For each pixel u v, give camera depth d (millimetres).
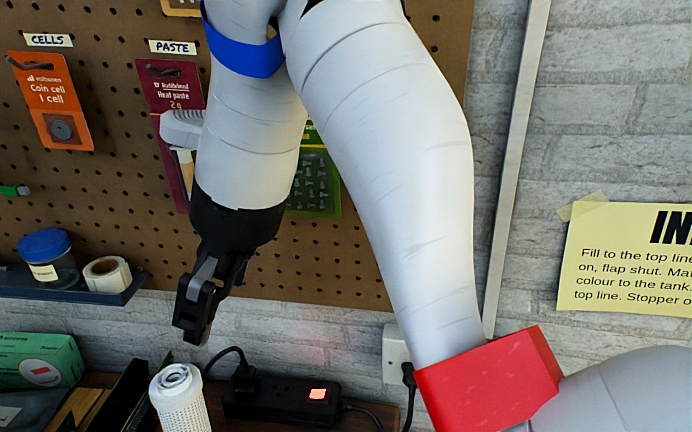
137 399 743
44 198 659
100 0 512
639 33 462
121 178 621
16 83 578
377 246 241
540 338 232
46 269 652
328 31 256
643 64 474
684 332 616
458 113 250
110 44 533
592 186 541
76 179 634
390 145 235
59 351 778
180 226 645
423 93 242
